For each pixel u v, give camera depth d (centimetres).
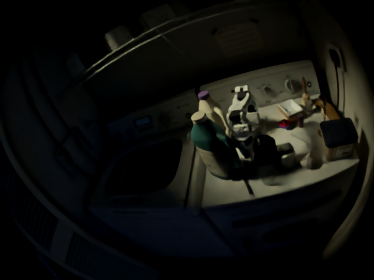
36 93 79.7
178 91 121.0
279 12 72.4
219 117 77.1
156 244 108.0
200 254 111.9
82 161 111.2
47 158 84.3
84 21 89.6
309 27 65.9
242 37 90.4
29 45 59.1
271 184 58.3
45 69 86.3
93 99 124.3
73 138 107.9
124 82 121.5
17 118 62.6
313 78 77.6
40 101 83.4
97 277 70.5
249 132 55.7
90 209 91.8
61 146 92.8
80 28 93.3
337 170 45.3
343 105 64.1
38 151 78.3
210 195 67.0
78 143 108.2
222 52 99.3
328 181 48.0
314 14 46.2
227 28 88.6
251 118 76.1
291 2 62.8
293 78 82.2
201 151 65.2
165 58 107.1
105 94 129.7
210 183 71.5
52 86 94.1
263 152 61.9
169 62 108.5
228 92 96.2
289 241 78.9
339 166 45.7
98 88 126.9
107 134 141.4
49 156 86.2
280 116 82.0
